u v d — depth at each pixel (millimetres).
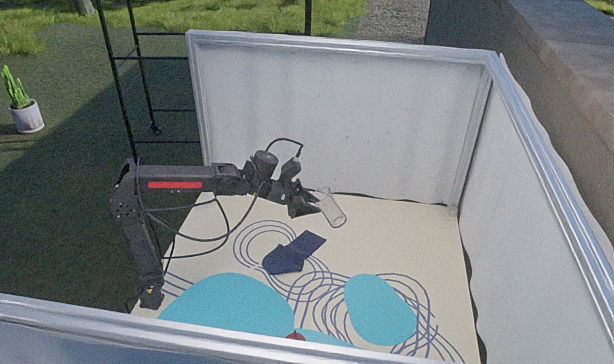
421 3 7138
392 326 1210
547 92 1455
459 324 1219
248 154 1670
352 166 1629
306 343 491
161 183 1023
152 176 1006
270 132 1592
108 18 6222
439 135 1488
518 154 1039
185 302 1261
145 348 502
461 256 1434
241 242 1466
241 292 1296
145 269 1150
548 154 830
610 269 590
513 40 1864
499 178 1200
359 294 1299
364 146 1574
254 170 1095
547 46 1436
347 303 1272
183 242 1459
